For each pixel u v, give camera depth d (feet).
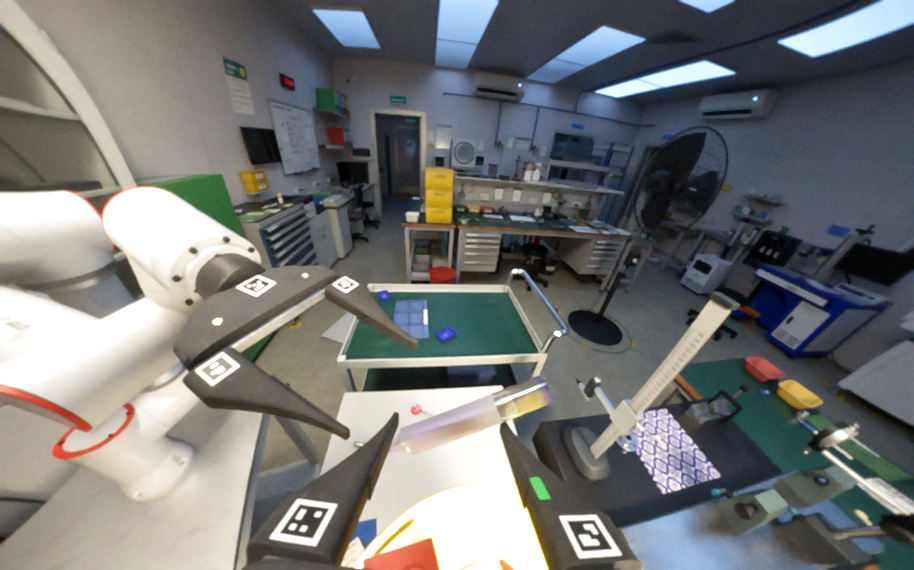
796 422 2.191
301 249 6.733
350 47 10.633
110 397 0.536
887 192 5.947
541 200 9.780
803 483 1.347
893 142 5.842
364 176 14.949
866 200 6.304
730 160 10.314
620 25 6.854
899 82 5.775
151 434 1.381
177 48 4.003
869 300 5.899
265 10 6.366
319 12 7.237
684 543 1.186
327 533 0.256
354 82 12.632
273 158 7.569
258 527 2.418
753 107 8.669
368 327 2.964
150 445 1.376
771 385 2.651
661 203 4.977
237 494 1.552
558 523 0.299
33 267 0.878
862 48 5.509
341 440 1.993
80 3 2.761
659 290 10.692
